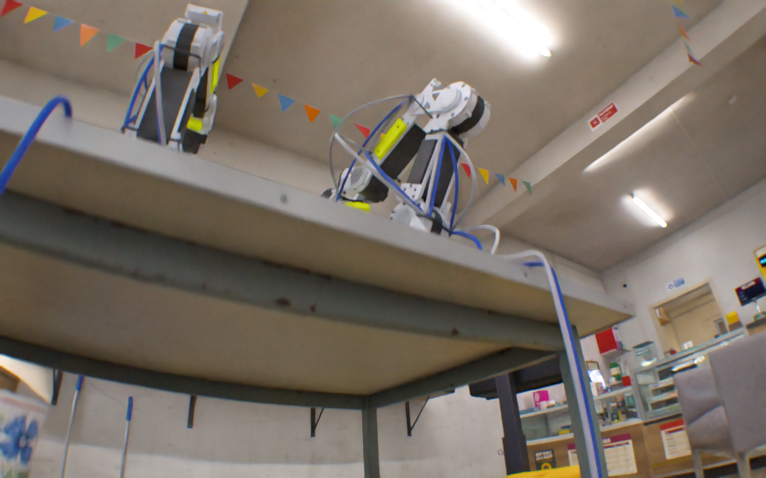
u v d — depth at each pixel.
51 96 2.168
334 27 2.307
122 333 0.511
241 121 2.933
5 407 0.175
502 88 2.784
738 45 1.944
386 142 0.715
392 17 2.266
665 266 4.875
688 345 2.216
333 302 0.349
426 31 2.363
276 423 2.108
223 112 2.834
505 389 1.894
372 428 0.942
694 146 3.284
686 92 2.378
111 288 0.374
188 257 0.290
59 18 1.595
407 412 2.633
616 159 3.498
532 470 2.797
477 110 0.608
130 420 1.584
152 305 0.417
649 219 4.515
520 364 0.613
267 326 0.483
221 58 2.121
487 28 2.340
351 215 0.304
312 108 2.456
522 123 3.100
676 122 3.027
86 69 2.281
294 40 2.365
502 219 3.824
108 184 0.232
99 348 0.592
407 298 0.403
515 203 3.596
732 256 4.003
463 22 2.304
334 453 2.200
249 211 0.271
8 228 0.210
